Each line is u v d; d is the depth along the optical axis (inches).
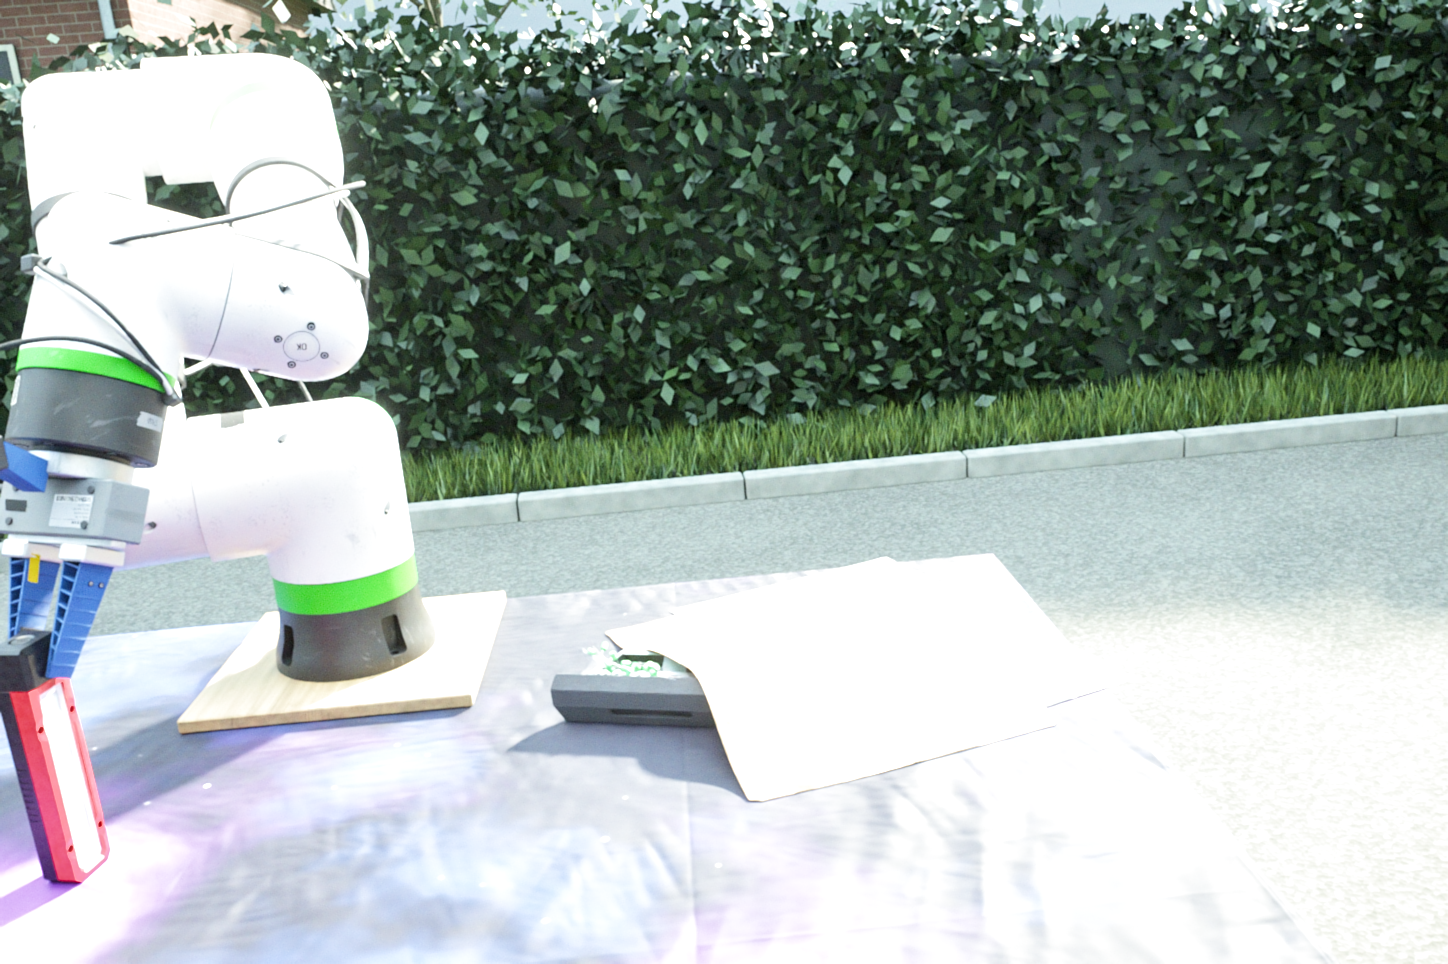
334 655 44.91
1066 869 31.29
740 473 191.34
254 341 36.04
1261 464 187.01
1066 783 35.32
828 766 37.04
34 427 32.73
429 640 47.31
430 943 30.33
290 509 43.31
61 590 33.12
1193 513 166.99
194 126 47.65
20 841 36.65
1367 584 138.28
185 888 33.53
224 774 39.81
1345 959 78.66
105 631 154.67
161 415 34.90
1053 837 32.73
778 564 159.79
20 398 33.18
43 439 32.66
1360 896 84.71
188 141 47.83
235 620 154.95
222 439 42.94
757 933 29.73
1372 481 174.67
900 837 33.28
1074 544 158.57
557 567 165.37
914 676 42.76
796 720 39.02
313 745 41.34
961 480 190.99
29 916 32.80
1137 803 34.02
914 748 37.79
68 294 33.09
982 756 37.20
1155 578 144.95
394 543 45.59
